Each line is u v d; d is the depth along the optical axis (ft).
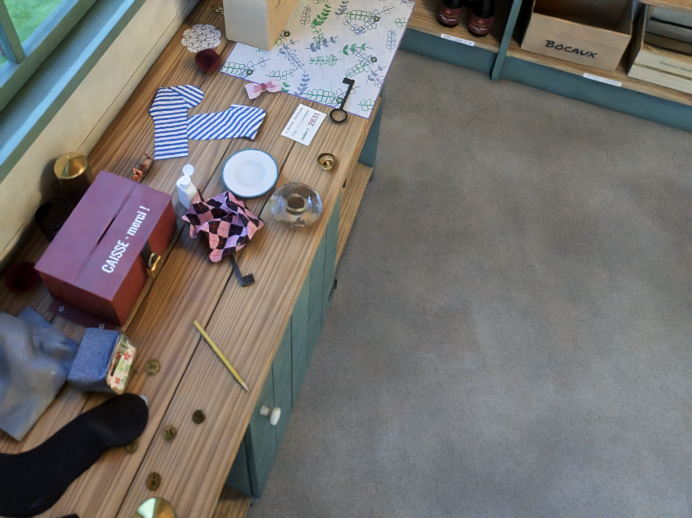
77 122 5.247
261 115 5.693
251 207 5.185
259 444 5.433
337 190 5.282
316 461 6.653
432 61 10.024
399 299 7.679
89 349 4.319
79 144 5.361
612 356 7.298
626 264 7.965
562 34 8.901
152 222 4.659
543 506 6.432
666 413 6.950
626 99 9.220
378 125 7.889
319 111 5.787
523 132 9.183
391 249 8.071
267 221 5.108
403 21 6.493
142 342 4.536
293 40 6.332
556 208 8.433
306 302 5.797
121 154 5.507
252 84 5.922
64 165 4.892
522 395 7.041
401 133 9.170
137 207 4.735
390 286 7.777
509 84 9.734
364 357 7.273
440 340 7.389
